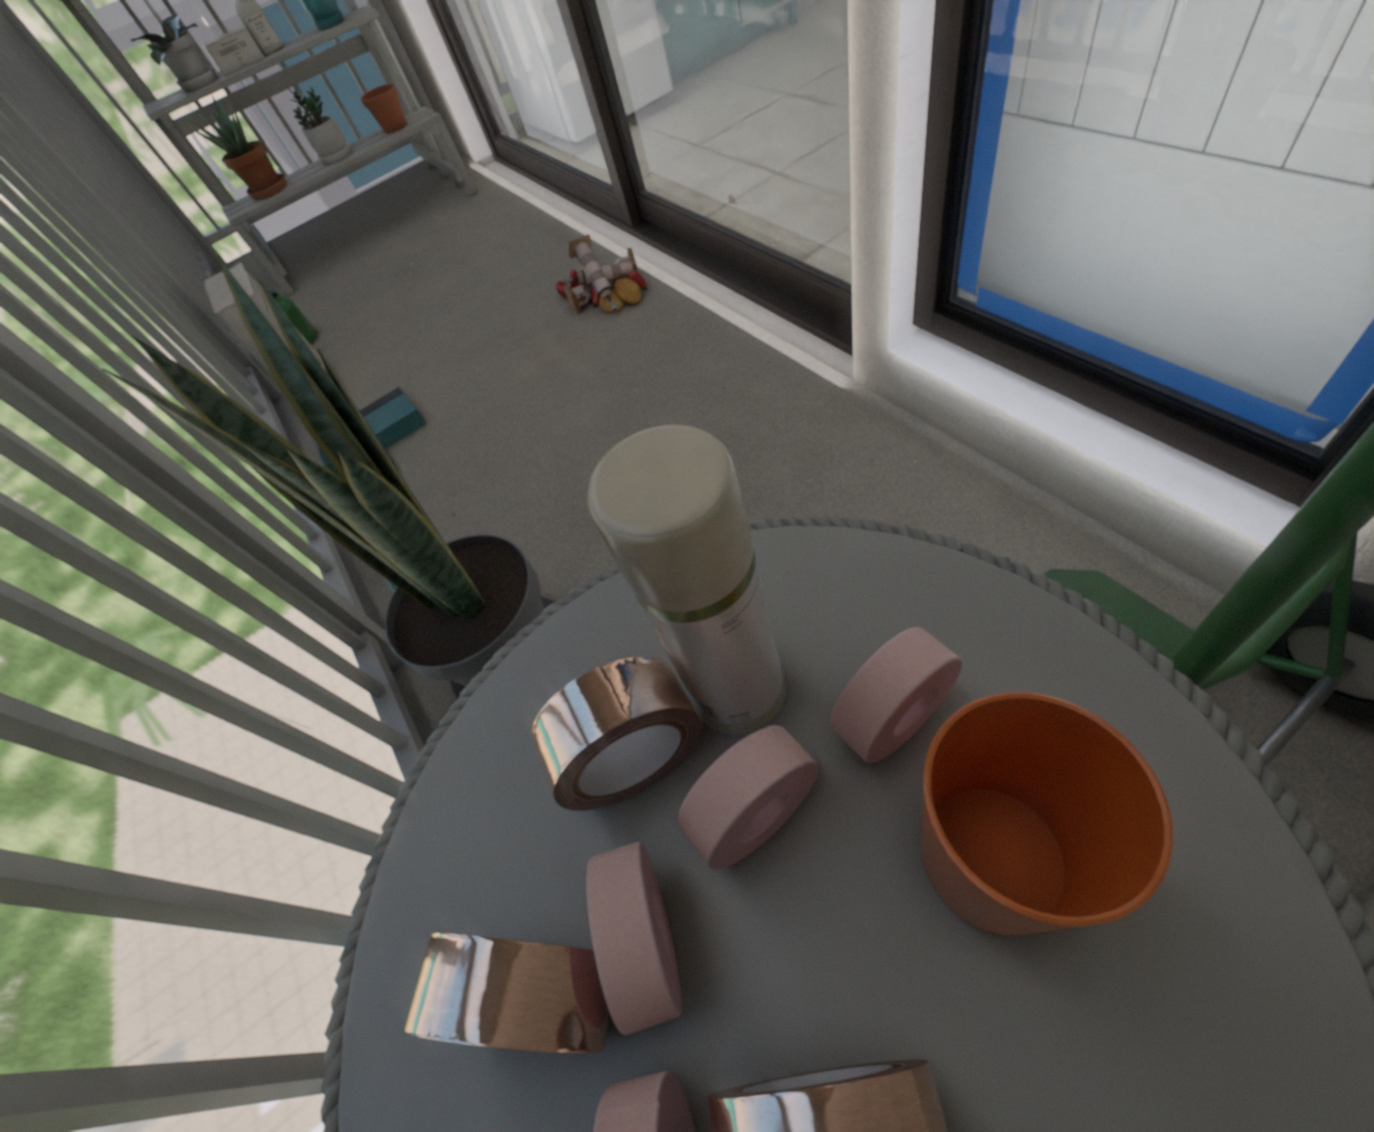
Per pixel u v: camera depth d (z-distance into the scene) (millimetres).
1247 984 255
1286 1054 241
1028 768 279
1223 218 832
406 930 338
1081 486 992
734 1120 210
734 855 302
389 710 957
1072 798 267
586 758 296
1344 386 718
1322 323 814
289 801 562
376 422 1603
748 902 310
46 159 1255
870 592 394
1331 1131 228
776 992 287
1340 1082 234
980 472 1113
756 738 291
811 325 1459
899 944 287
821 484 1176
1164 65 792
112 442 705
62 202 1218
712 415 1350
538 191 2279
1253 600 384
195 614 628
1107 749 230
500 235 2079
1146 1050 250
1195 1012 253
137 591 577
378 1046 309
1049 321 973
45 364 659
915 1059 243
